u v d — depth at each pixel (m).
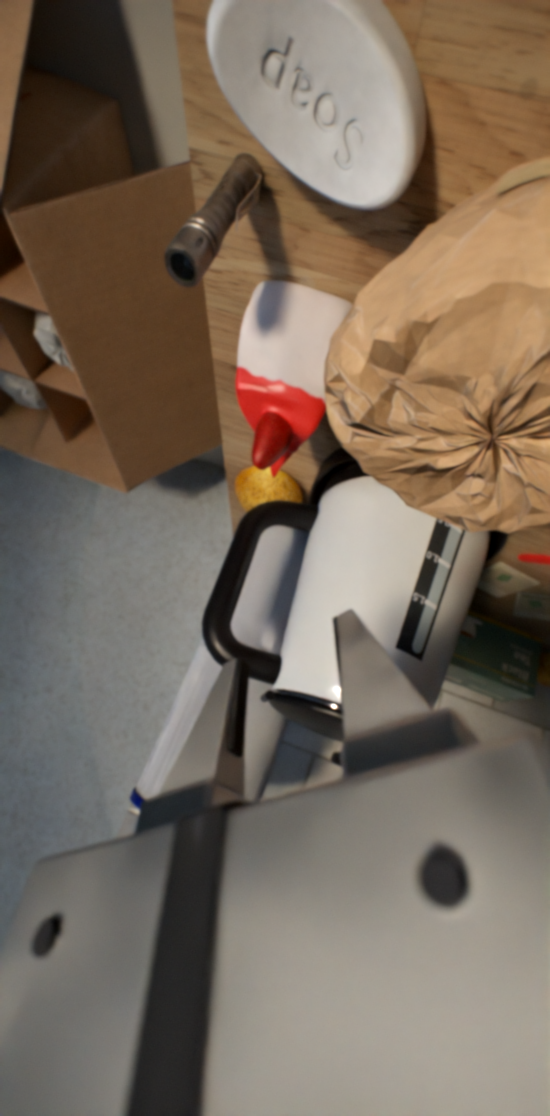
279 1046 0.053
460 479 0.218
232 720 0.128
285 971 0.058
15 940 0.090
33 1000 0.078
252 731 0.417
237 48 0.164
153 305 0.395
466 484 0.219
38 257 0.317
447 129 0.185
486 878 0.052
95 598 0.683
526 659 0.539
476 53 0.165
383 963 0.052
